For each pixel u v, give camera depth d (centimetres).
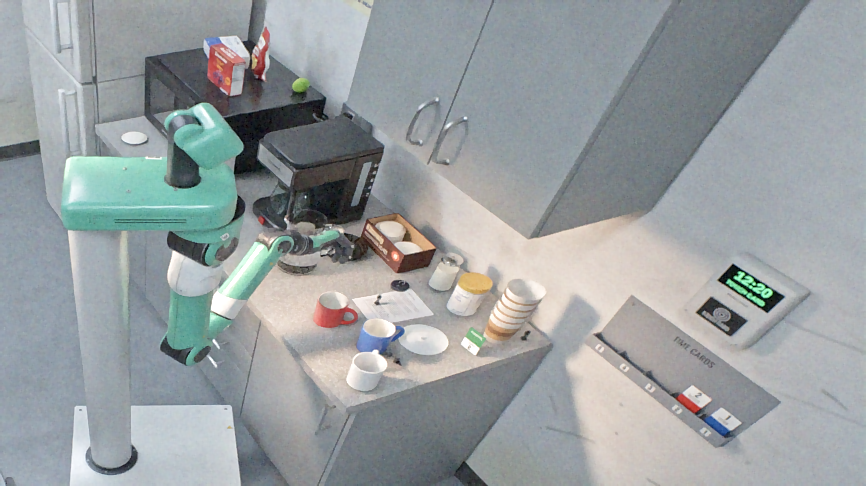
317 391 218.0
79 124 296.1
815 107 140.2
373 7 179.6
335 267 235.6
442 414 227.4
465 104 165.7
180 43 280.2
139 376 315.5
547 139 150.4
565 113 144.6
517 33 147.4
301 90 253.3
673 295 179.6
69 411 302.2
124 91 287.8
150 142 282.4
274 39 284.6
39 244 373.1
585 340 207.8
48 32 287.6
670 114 145.7
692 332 178.8
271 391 247.0
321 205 251.4
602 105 137.3
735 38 134.1
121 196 151.2
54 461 285.7
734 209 159.8
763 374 167.5
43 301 345.3
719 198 161.7
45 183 380.2
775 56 142.8
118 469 249.5
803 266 152.1
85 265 168.9
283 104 250.2
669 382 189.0
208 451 256.1
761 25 133.9
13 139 414.5
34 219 386.7
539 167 154.6
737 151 155.0
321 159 221.5
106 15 260.5
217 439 259.6
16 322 335.8
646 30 125.4
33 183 408.2
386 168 255.1
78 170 157.1
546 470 241.0
